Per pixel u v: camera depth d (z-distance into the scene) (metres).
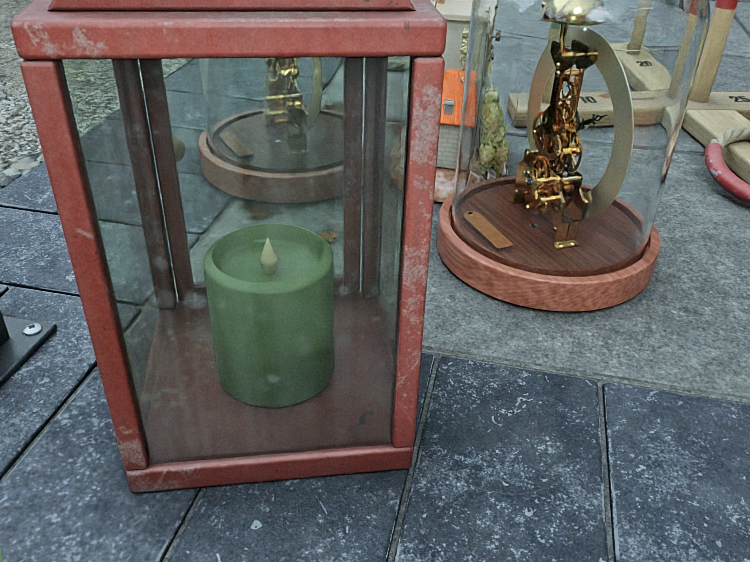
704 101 0.829
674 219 0.638
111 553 0.341
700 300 0.533
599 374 0.461
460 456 0.398
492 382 0.450
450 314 0.509
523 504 0.372
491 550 0.348
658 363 0.471
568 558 0.346
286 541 0.349
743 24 1.234
